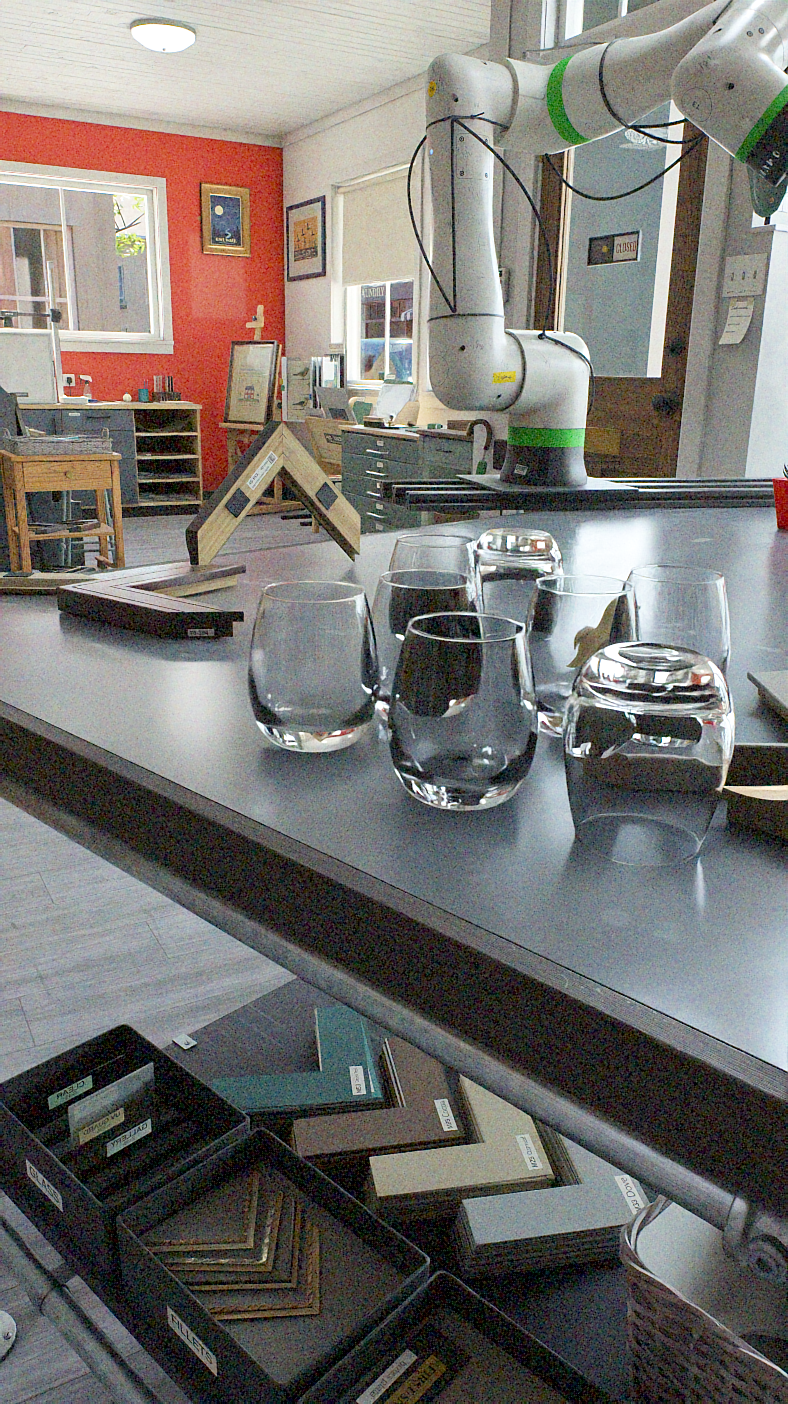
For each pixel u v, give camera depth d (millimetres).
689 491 1808
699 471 3462
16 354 6865
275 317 8211
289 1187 1006
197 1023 1778
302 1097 1164
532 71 1606
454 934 428
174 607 886
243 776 588
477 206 1590
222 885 535
